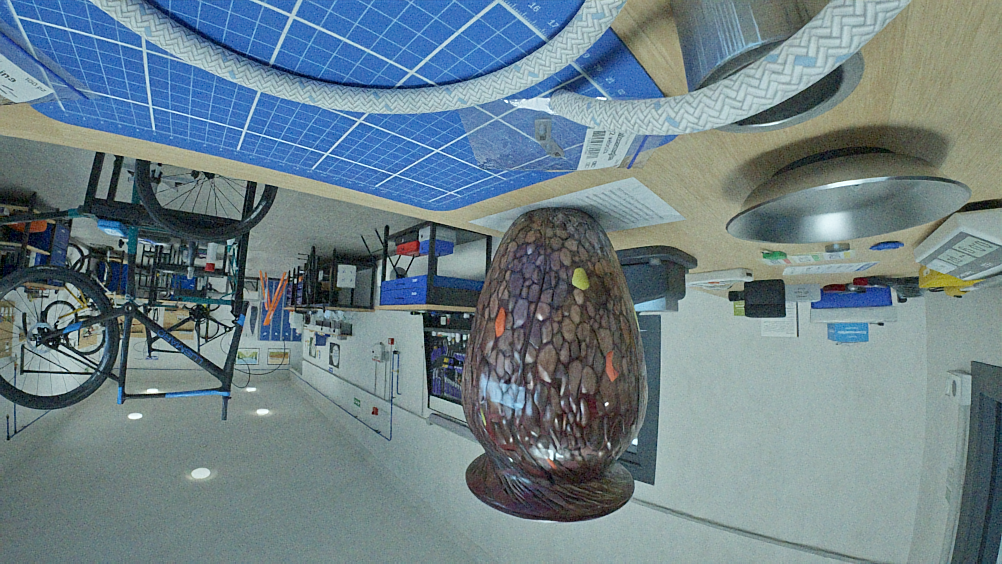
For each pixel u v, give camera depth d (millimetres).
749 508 1572
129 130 159
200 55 103
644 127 96
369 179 250
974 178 150
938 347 948
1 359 2470
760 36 62
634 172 226
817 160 167
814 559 1275
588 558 2261
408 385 4409
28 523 1956
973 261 217
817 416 1409
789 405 1519
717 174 216
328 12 101
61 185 2206
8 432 2449
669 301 463
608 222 344
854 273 538
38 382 3291
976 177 149
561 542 2457
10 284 1035
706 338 1899
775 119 89
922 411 1063
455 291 3058
